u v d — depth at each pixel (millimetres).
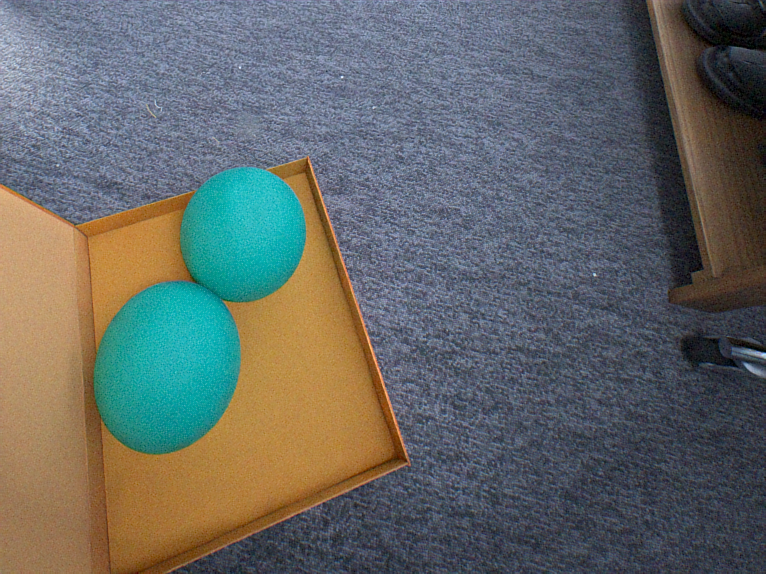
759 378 753
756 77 854
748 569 633
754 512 667
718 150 839
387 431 701
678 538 652
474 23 1108
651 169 931
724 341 697
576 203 891
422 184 904
